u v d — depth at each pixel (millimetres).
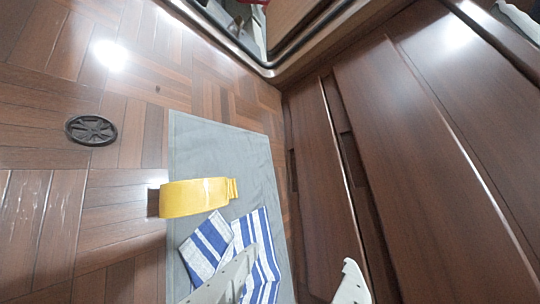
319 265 325
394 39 358
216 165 273
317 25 410
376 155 305
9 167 107
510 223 178
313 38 432
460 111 242
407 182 257
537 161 174
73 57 155
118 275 140
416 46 317
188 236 202
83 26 168
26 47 128
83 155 144
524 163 182
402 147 276
